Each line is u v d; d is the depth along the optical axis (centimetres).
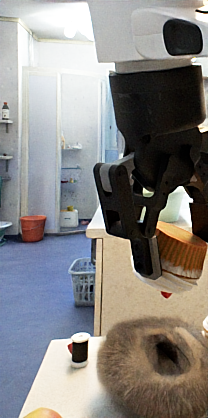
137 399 56.9
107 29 32.7
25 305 324.8
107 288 135.8
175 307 139.1
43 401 65.1
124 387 57.5
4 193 527.1
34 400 65.4
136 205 37.3
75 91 631.8
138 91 33.8
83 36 603.4
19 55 529.4
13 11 497.8
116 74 35.2
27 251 476.2
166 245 38.8
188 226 140.0
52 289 358.2
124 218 33.8
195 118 35.5
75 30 571.9
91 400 65.2
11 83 524.5
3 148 525.4
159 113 34.1
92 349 80.2
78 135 634.3
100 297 135.7
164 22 30.8
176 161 36.8
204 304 140.5
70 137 632.7
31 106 542.5
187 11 31.5
